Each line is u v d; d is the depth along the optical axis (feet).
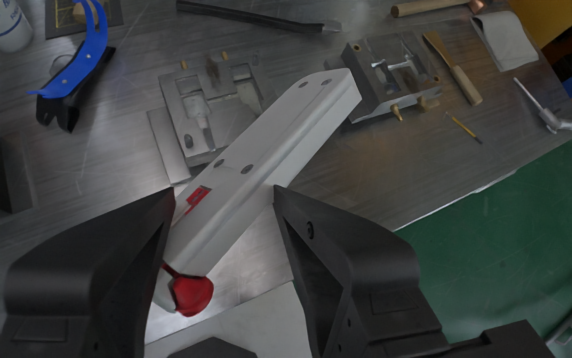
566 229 5.458
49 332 0.187
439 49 2.139
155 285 0.364
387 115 1.897
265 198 0.465
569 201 5.687
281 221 0.440
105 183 1.406
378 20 2.125
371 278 0.250
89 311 0.202
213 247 0.418
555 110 2.268
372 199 1.707
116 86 1.551
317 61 1.892
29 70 1.461
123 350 0.290
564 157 6.012
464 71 2.185
